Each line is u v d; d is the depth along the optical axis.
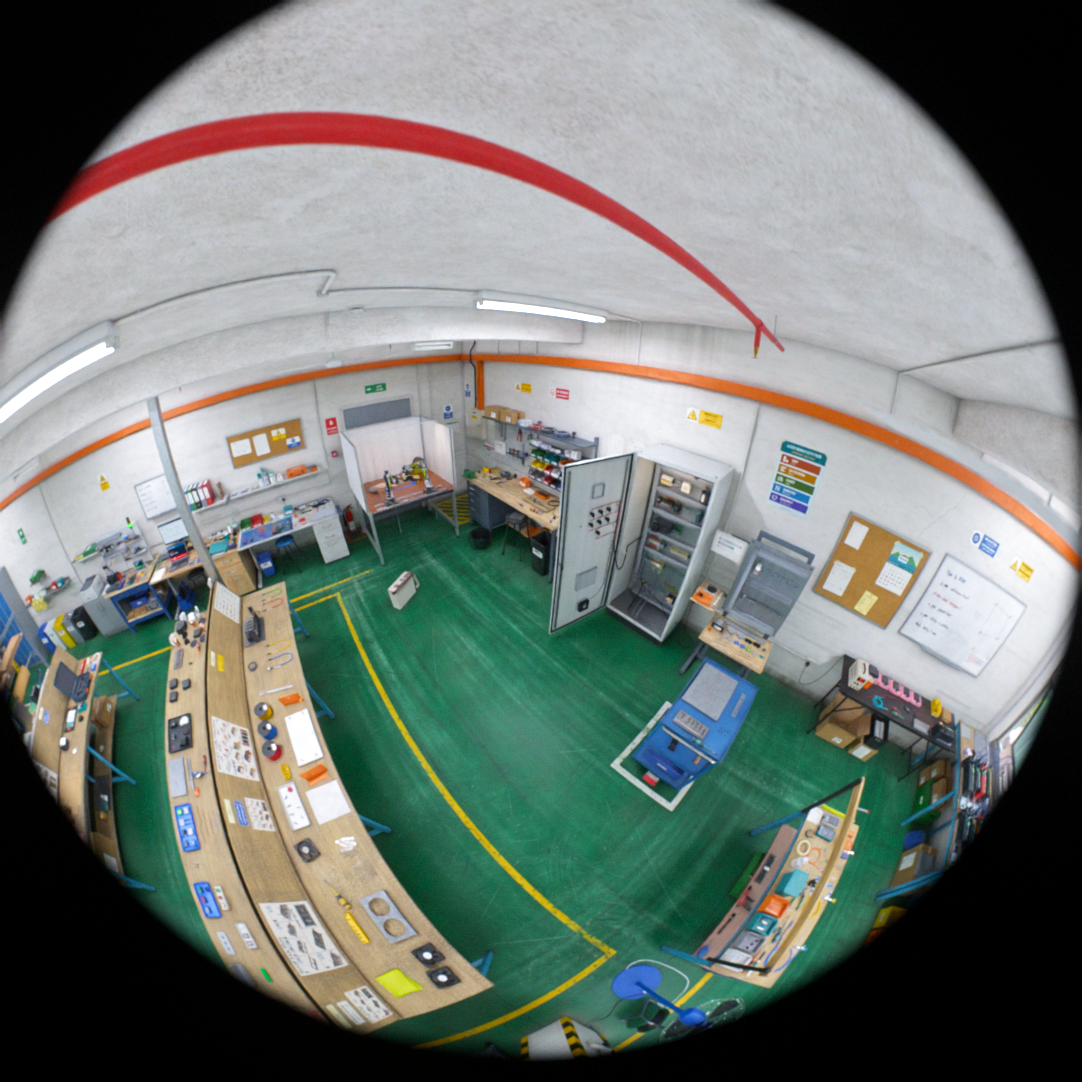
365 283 1.152
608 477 2.696
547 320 2.935
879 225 0.181
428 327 2.221
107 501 1.909
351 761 1.877
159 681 1.753
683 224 0.532
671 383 2.752
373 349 4.246
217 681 1.352
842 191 0.169
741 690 1.744
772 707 2.226
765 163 0.208
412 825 1.492
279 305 1.150
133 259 0.179
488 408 4.636
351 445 3.527
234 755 1.004
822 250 0.387
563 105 0.197
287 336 1.570
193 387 2.601
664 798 1.687
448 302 2.018
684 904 0.832
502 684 2.770
